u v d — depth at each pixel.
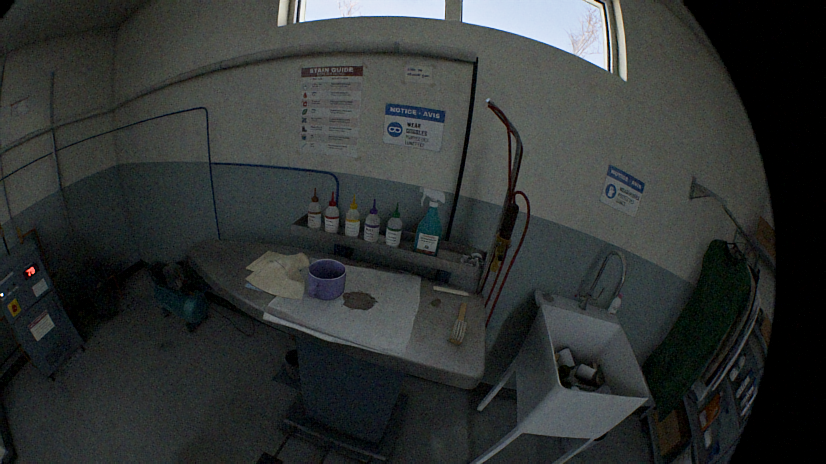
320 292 0.803
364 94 1.006
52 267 1.414
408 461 1.197
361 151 1.143
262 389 1.544
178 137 1.473
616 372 0.786
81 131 1.357
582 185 0.820
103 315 1.830
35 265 0.951
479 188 1.029
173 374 1.517
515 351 1.329
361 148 1.136
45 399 0.932
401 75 0.911
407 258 0.996
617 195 0.748
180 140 1.479
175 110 1.373
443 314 0.817
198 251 1.050
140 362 1.531
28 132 0.802
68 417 0.938
